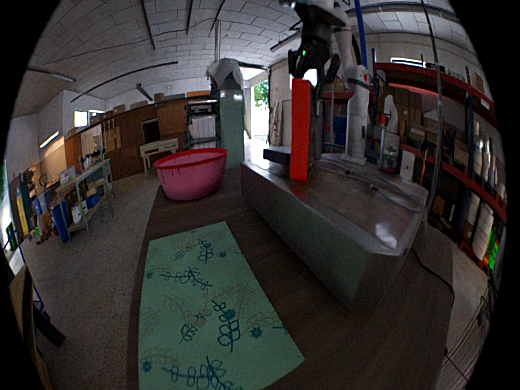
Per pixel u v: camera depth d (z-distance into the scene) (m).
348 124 0.567
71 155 3.384
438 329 0.108
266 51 6.268
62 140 2.865
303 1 0.176
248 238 0.403
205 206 0.553
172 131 5.519
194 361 0.164
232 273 0.303
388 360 0.129
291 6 0.196
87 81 3.266
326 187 0.323
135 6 1.642
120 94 7.221
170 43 4.230
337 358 0.161
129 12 1.704
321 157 0.609
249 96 11.658
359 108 0.503
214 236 0.402
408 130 2.453
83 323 0.720
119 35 2.292
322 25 0.235
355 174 0.420
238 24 3.949
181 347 0.177
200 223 0.461
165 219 0.480
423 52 1.468
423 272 0.231
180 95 5.217
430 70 1.184
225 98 1.569
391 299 0.212
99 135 6.471
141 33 2.854
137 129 4.823
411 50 1.827
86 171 1.870
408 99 2.164
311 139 0.309
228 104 1.604
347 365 0.149
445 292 0.153
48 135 2.165
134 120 4.653
